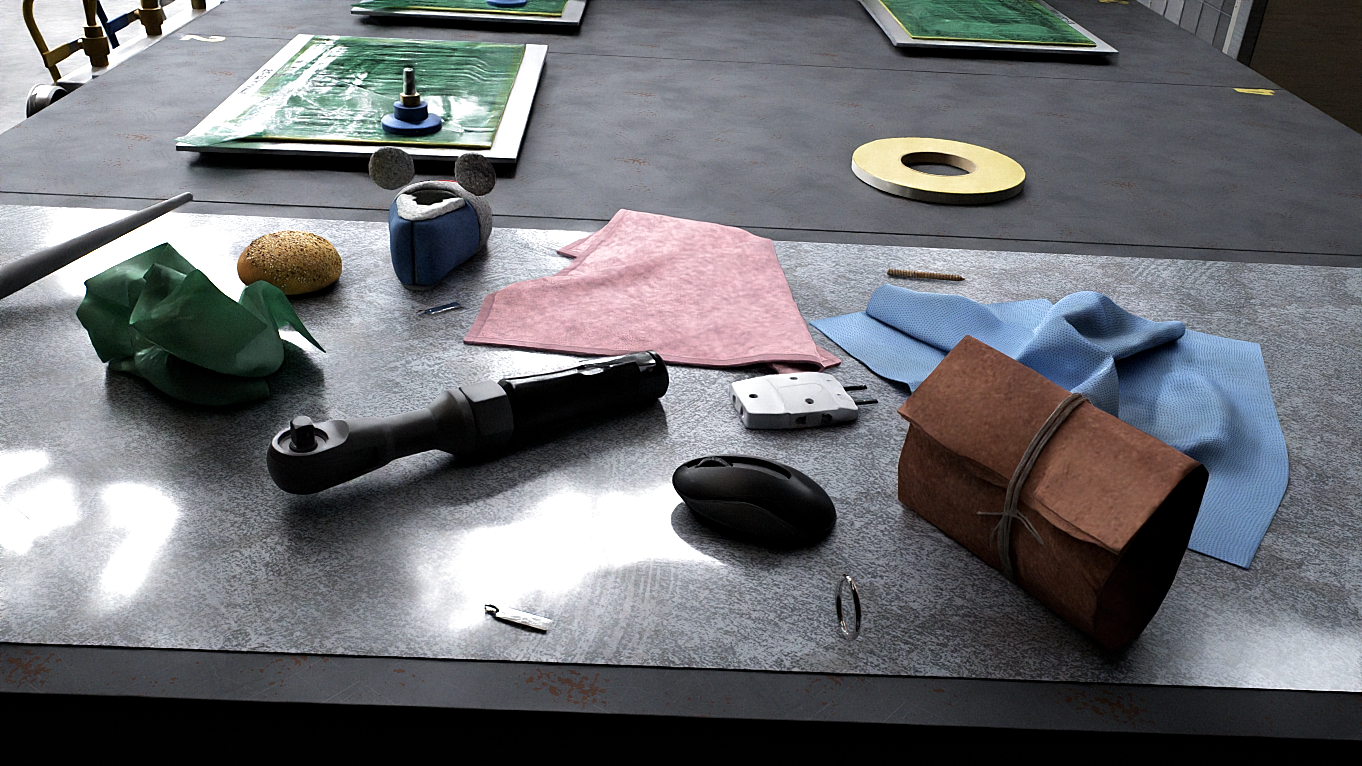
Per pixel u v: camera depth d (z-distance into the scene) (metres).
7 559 0.591
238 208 1.020
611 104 1.360
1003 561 0.610
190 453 0.682
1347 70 2.320
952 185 1.134
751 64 1.558
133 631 0.550
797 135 1.291
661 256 0.924
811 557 0.626
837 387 0.771
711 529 0.643
